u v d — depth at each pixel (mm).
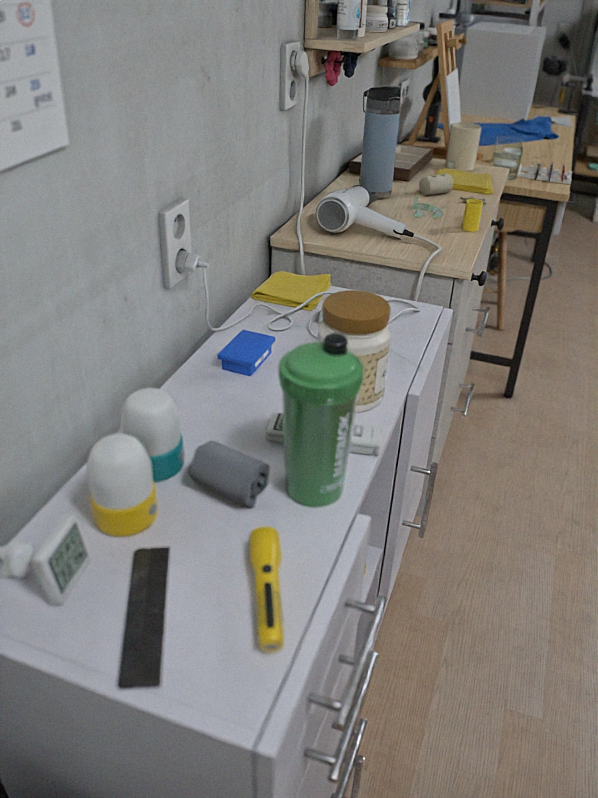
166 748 634
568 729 1392
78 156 807
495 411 2350
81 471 874
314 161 1638
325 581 742
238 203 1275
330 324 946
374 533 1220
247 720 604
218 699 620
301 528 806
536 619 1626
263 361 1111
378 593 1338
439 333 1221
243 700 620
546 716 1416
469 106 2845
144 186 959
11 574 717
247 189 1300
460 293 1375
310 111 1535
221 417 983
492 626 1606
